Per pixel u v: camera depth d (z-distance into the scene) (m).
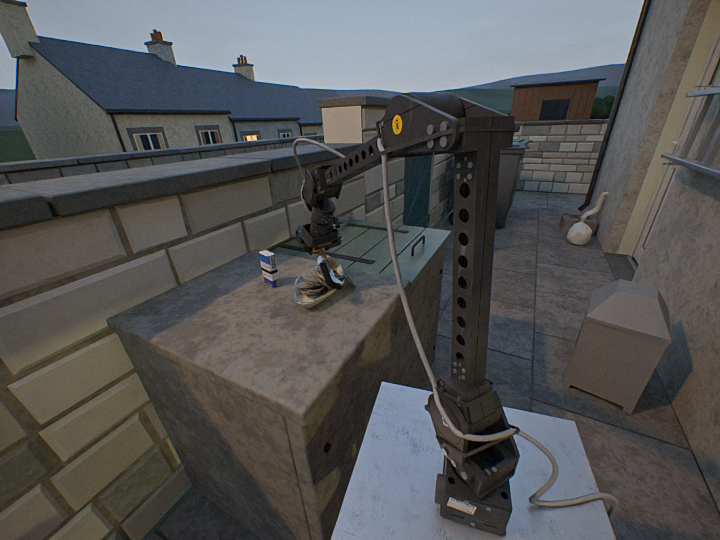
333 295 0.892
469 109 0.355
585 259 2.949
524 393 1.553
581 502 0.454
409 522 0.442
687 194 1.714
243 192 1.155
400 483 0.490
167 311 0.844
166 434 1.054
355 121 1.864
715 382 1.214
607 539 0.417
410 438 0.559
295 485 0.705
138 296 0.892
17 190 0.761
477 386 0.403
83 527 0.874
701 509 1.077
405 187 2.762
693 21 2.236
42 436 0.762
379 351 0.886
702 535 1.012
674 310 1.606
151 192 0.853
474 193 0.314
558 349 1.834
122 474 0.956
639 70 3.141
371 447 0.546
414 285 1.091
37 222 0.685
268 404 0.577
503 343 1.898
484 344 0.391
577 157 5.139
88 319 0.794
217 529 1.072
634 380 1.360
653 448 1.277
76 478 0.835
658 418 1.401
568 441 0.544
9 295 0.666
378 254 1.194
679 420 1.385
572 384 1.548
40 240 0.687
